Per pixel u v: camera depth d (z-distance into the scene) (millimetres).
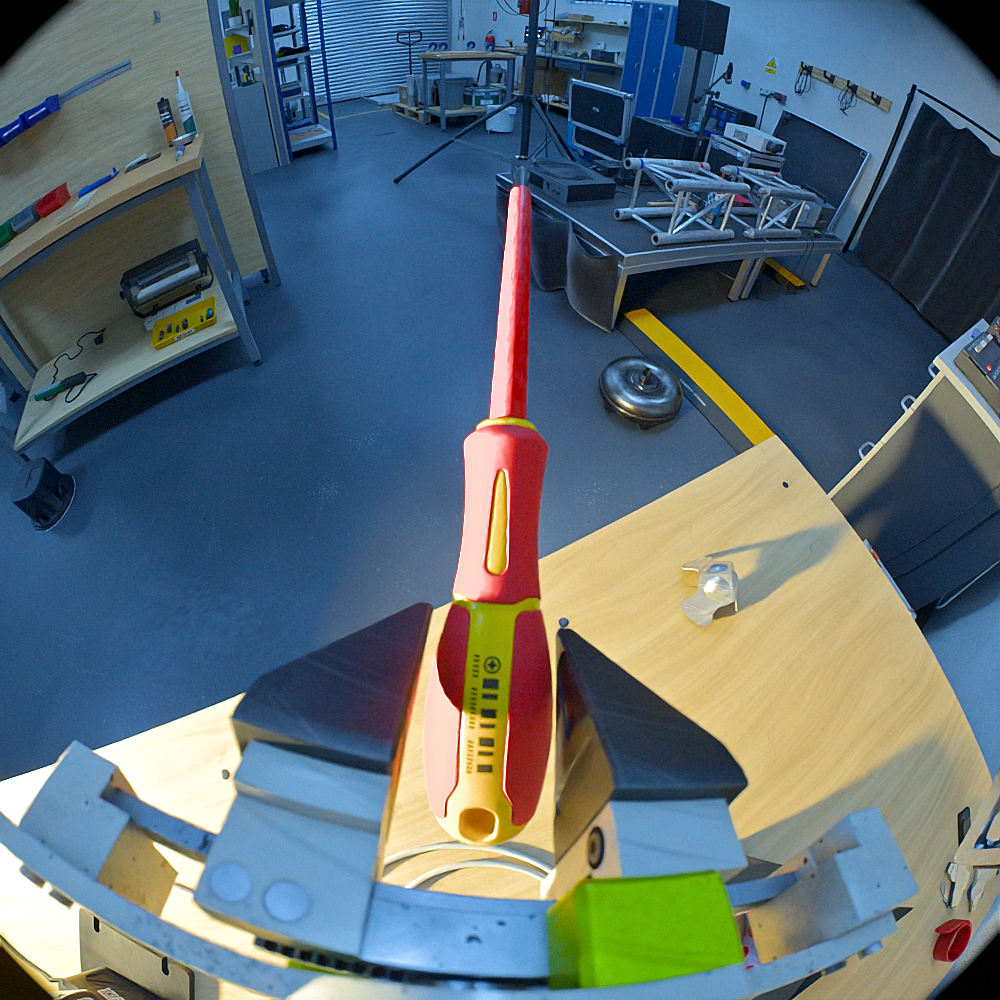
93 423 1491
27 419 1227
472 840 95
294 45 3289
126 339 1456
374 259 2090
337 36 4370
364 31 4474
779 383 1719
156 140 1075
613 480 1401
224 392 1569
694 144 2192
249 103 2559
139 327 1496
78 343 1477
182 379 1616
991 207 1362
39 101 586
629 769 62
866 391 1772
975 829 109
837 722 299
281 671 69
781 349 1861
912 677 313
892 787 258
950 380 745
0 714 820
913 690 306
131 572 1159
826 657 331
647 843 53
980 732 453
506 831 95
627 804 60
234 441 1440
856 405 1702
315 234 2288
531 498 110
